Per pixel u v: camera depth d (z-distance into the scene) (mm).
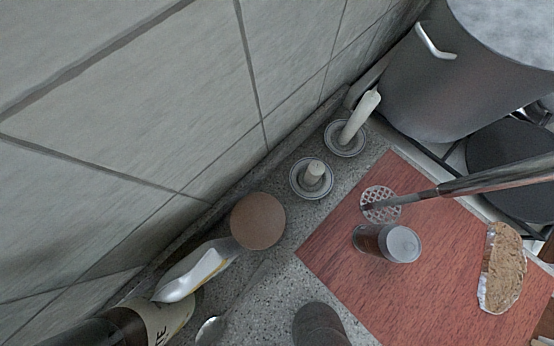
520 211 366
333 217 380
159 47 105
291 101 276
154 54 106
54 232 138
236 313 337
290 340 326
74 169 117
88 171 125
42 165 103
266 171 378
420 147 412
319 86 314
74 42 81
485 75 247
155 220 230
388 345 321
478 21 230
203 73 137
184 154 184
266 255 363
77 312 248
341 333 257
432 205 386
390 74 379
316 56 238
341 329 273
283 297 344
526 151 400
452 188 210
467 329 328
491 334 326
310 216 384
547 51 216
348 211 383
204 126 177
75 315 250
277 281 351
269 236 264
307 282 351
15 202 106
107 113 109
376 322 330
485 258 354
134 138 133
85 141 111
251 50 154
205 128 180
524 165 147
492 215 409
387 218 378
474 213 385
